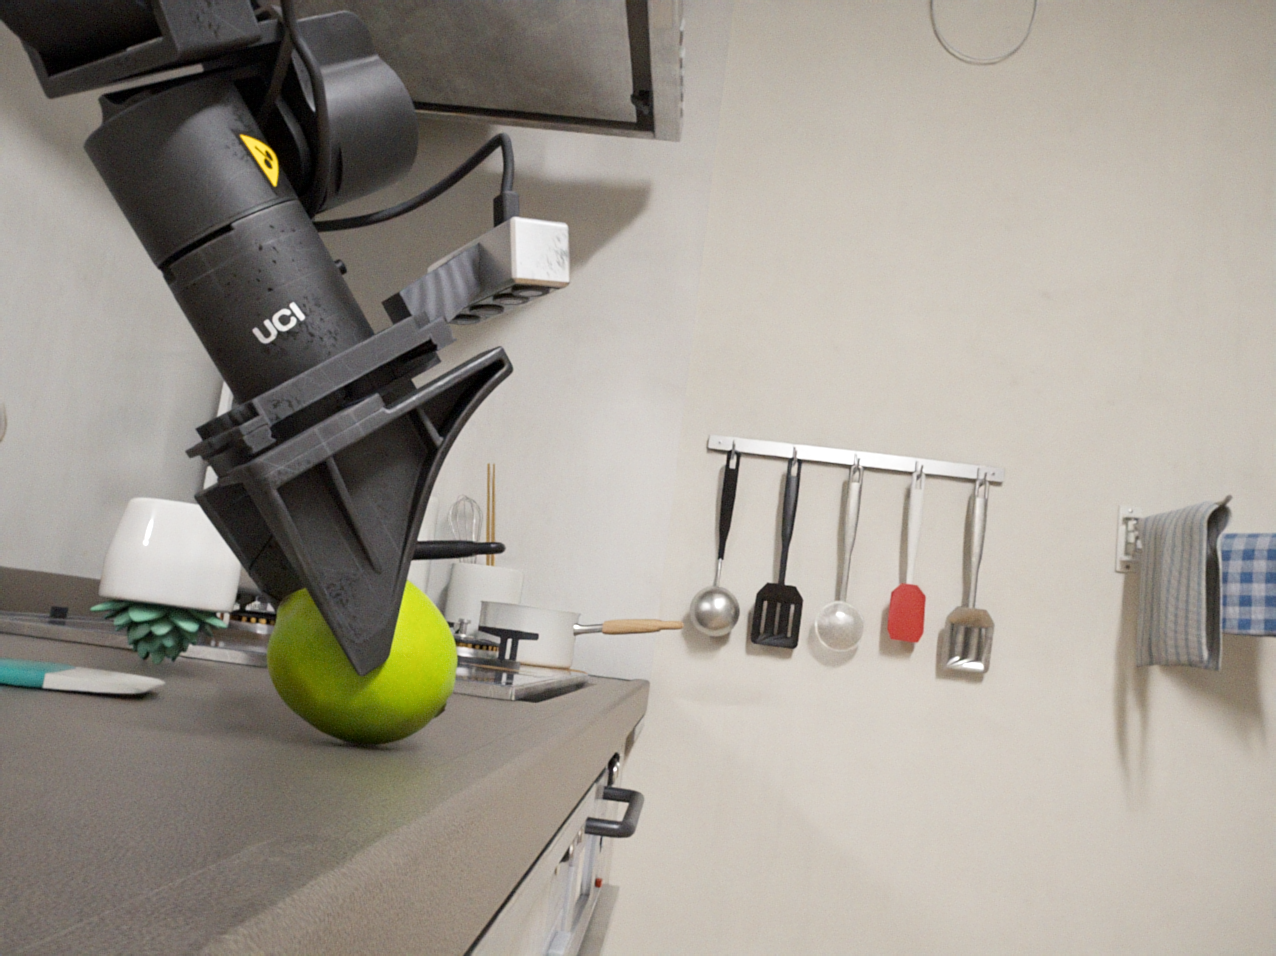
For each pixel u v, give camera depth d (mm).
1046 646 1656
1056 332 1732
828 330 1752
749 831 1634
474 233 1806
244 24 368
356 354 387
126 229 1265
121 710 425
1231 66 1789
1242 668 1636
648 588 1697
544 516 1724
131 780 276
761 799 1641
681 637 1686
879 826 1626
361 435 364
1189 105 1782
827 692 1661
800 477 1678
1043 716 1639
